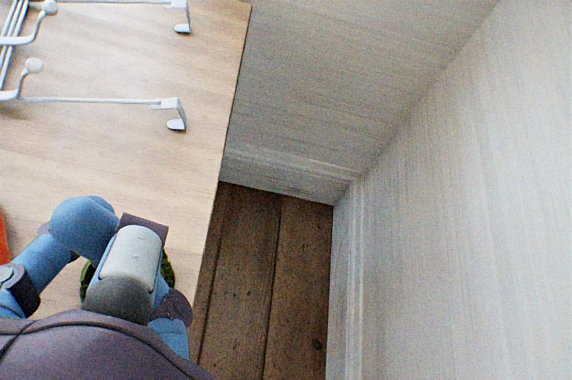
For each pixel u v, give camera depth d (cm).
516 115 76.1
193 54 73.8
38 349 10.8
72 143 61.3
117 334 11.3
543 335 61.0
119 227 16.6
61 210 17.6
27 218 55.2
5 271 18.6
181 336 18.5
